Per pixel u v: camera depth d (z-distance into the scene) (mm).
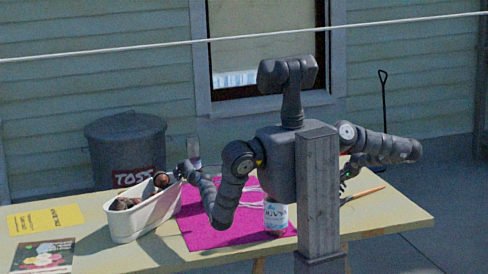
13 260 2603
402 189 5020
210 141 4918
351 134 2431
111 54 4576
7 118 4498
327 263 2313
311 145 2188
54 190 4693
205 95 4800
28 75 4463
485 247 4176
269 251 2628
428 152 5415
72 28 4460
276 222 2656
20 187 4642
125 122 4316
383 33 5054
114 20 4520
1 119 4444
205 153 4936
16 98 4480
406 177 5221
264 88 2313
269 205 2642
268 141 2273
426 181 5135
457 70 5305
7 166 4585
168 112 4779
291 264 4090
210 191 2595
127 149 4213
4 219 2953
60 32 4445
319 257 2308
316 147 2198
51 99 4549
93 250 2658
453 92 5343
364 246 4254
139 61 4631
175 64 4710
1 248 2707
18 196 4638
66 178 4711
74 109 4599
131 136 4189
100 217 2929
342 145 2419
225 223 2445
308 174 2212
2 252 2676
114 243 2704
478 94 5329
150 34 4607
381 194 3020
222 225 2447
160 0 4562
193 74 4750
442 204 4758
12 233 2823
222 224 2446
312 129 2327
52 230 2834
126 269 2512
